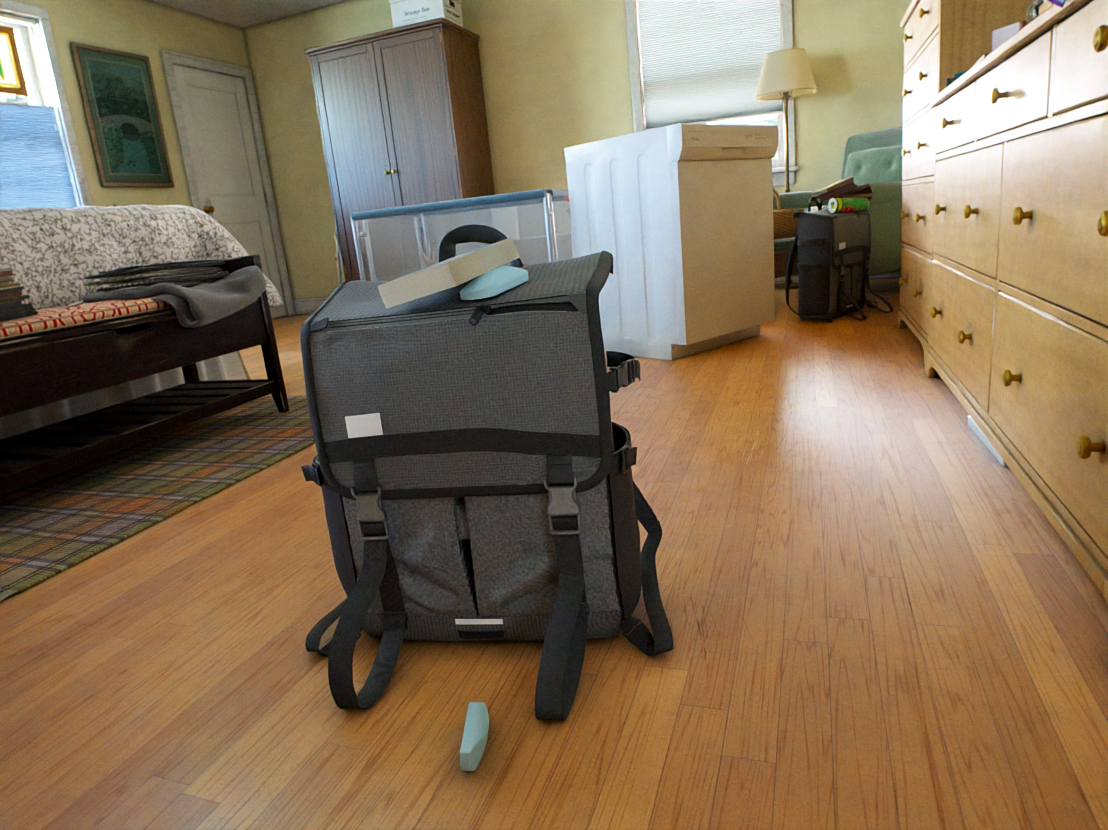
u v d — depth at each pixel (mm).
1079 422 964
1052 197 1062
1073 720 741
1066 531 997
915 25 2446
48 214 2255
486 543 939
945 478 1404
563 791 727
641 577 1011
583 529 929
